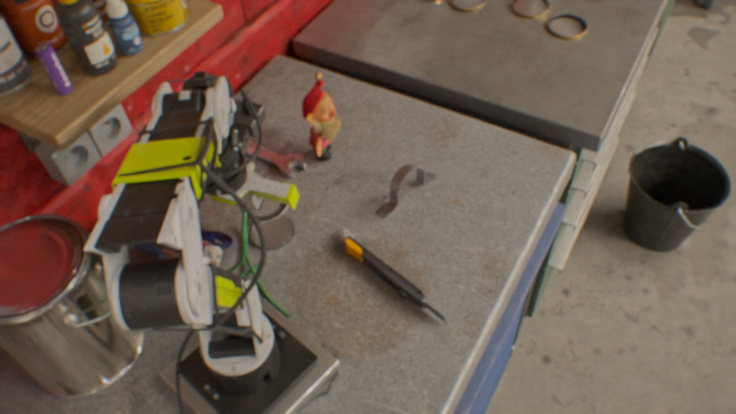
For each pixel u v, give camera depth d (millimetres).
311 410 842
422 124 1193
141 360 899
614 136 1649
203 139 588
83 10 697
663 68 2677
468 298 943
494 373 1427
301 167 1132
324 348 900
